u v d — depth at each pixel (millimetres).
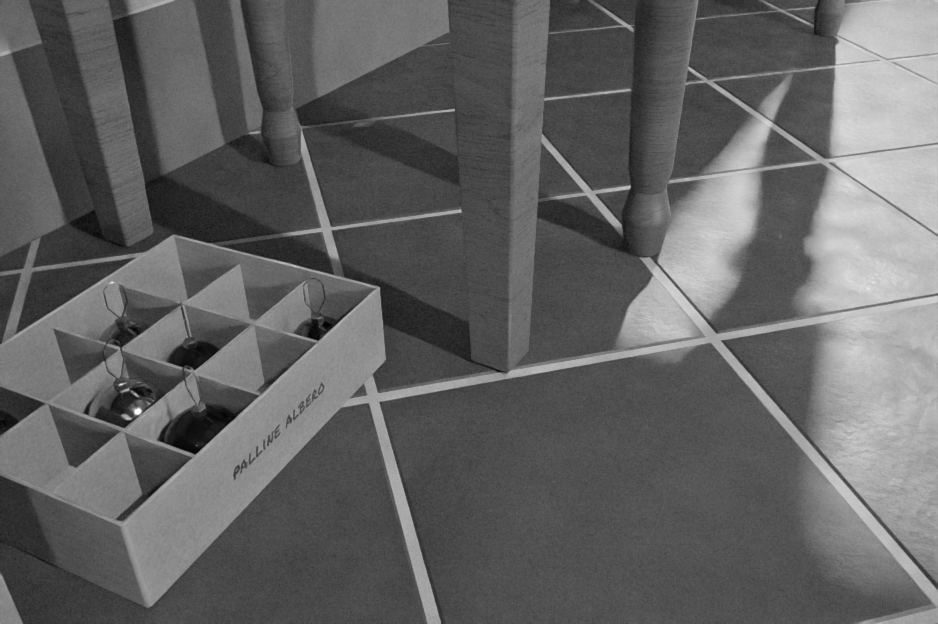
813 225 986
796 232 974
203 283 851
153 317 788
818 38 1542
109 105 898
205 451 591
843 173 1098
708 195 1052
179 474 572
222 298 803
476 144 668
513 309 740
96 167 926
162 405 654
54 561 603
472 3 611
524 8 607
